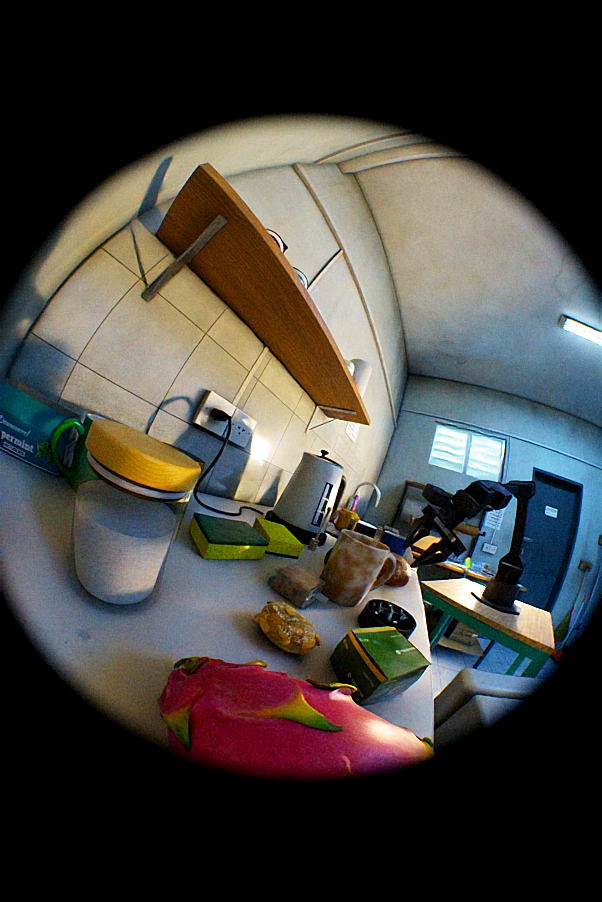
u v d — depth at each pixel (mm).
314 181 338
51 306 88
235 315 409
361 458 1476
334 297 703
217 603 132
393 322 1472
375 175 410
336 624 160
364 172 410
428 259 921
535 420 1334
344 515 789
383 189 504
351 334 897
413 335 1817
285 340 455
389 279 1218
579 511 694
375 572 213
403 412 2342
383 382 1516
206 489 476
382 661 74
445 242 700
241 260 240
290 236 418
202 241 195
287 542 309
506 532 1245
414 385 2378
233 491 554
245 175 190
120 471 68
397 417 2363
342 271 692
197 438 425
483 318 1099
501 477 1491
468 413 1881
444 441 2035
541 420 1279
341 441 1073
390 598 257
